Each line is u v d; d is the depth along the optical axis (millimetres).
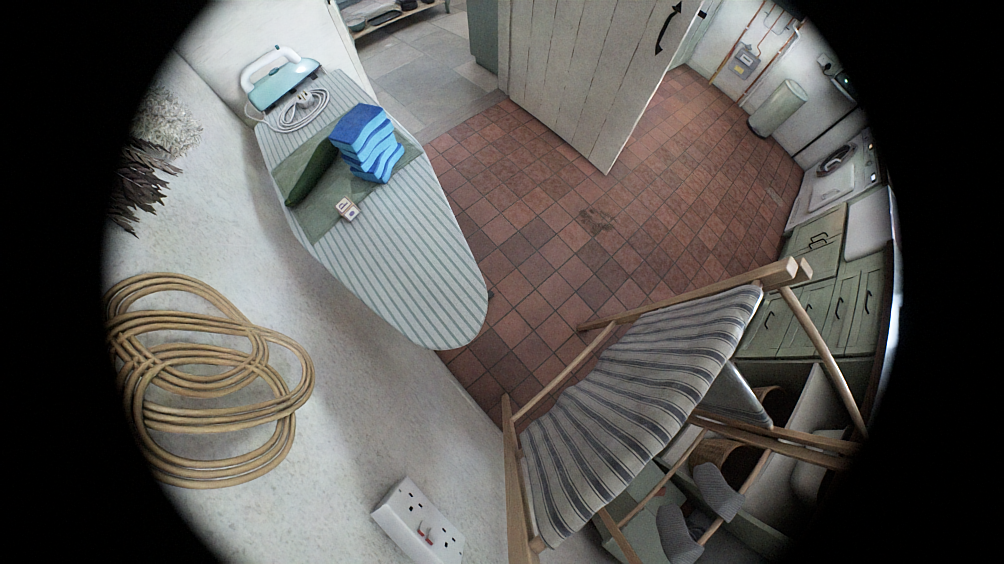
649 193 1548
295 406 231
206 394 143
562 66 1199
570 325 1311
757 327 1114
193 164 327
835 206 1028
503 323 1313
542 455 387
